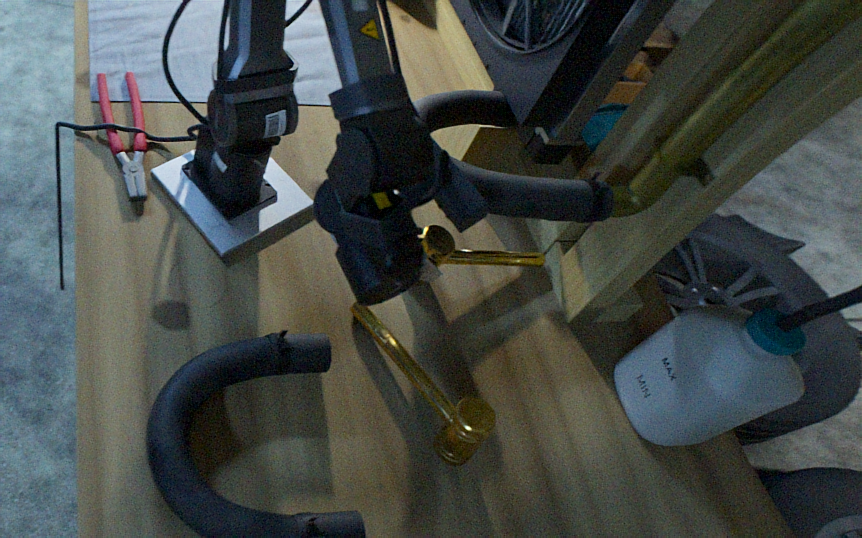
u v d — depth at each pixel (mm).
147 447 664
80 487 666
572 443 692
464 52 998
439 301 790
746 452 1504
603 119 1952
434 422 707
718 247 1636
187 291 790
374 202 559
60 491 1453
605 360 749
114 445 690
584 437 696
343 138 546
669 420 651
